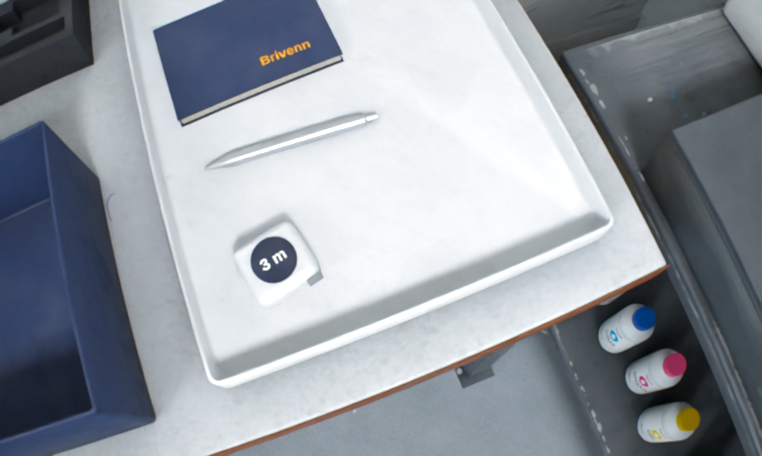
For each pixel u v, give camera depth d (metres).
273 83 0.502
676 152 0.493
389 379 0.426
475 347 0.432
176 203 0.472
